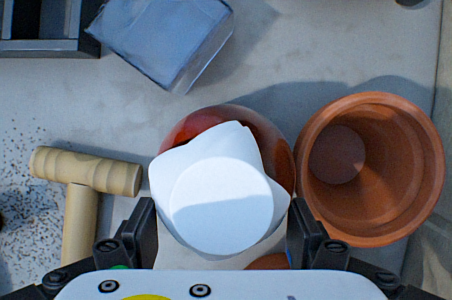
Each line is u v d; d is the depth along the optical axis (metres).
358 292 0.096
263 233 0.149
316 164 0.326
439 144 0.230
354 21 0.319
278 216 0.155
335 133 0.323
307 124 0.243
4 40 0.272
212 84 0.326
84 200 0.310
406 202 0.257
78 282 0.100
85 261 0.131
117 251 0.130
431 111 0.329
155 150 0.334
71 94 0.328
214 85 0.326
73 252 0.314
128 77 0.326
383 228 0.251
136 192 0.322
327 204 0.273
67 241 0.314
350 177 0.327
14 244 0.346
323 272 0.107
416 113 0.228
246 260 0.346
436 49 0.321
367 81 0.325
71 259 0.315
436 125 0.328
